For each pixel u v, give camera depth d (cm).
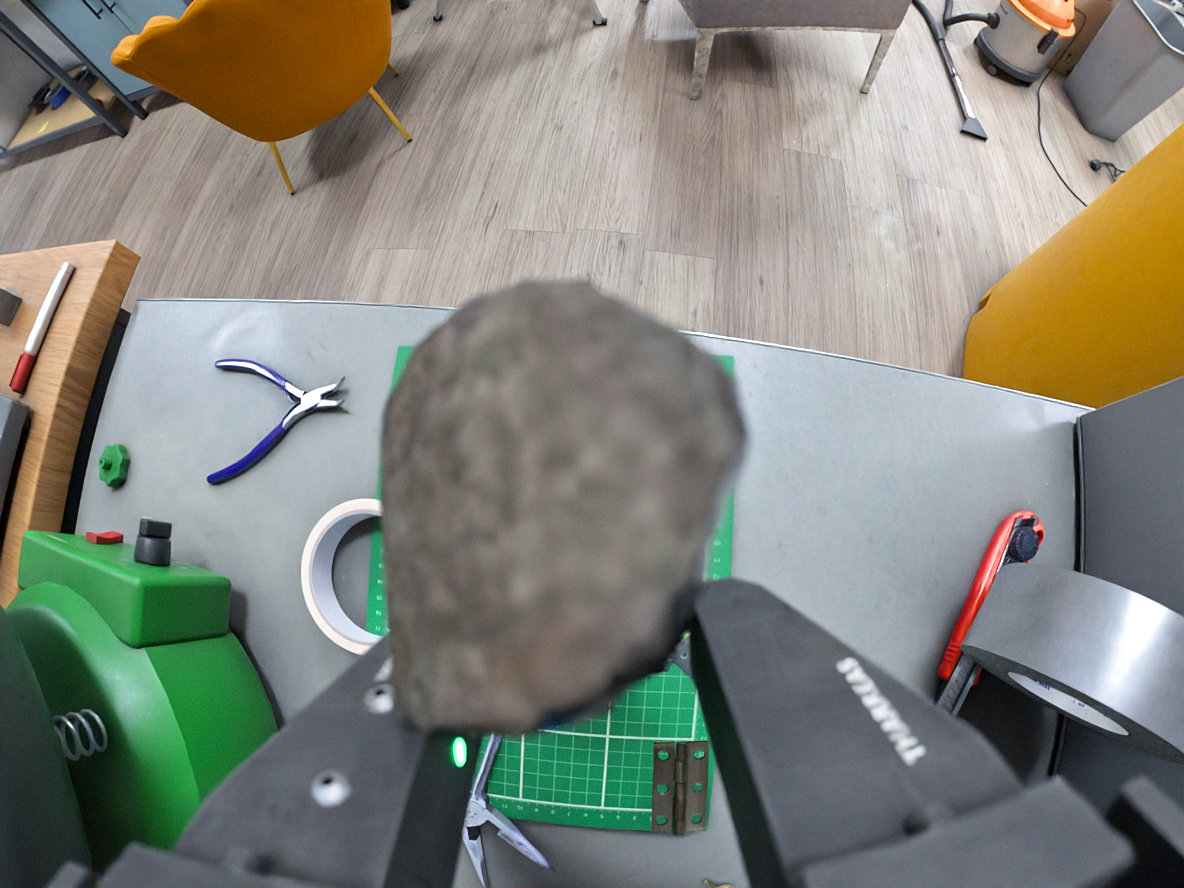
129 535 31.9
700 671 9.8
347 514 28.6
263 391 33.8
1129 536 22.5
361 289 133.1
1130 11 98.3
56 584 20.2
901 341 121.4
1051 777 23.8
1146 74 102.3
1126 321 60.3
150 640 20.5
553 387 5.2
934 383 31.3
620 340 5.1
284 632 29.7
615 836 25.8
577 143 140.7
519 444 5.1
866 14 108.3
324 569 29.3
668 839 25.6
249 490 32.1
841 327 123.0
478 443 5.5
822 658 7.7
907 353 120.6
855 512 29.7
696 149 138.2
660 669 5.1
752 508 30.2
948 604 27.8
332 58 98.5
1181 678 11.8
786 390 31.7
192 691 21.3
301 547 31.0
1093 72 125.5
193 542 31.5
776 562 29.4
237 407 33.7
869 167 135.0
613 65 149.3
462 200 138.0
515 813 26.1
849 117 140.3
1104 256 65.6
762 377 32.0
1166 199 50.0
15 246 161.7
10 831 7.8
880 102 142.1
